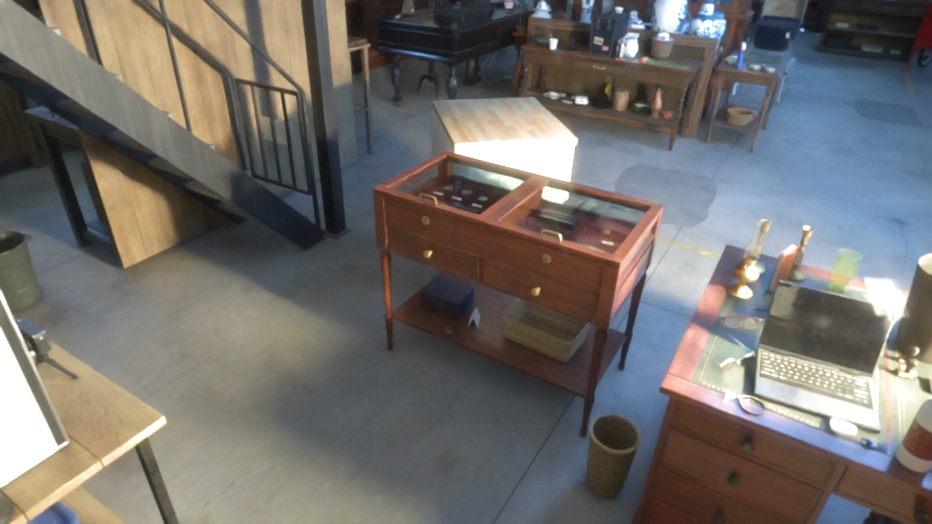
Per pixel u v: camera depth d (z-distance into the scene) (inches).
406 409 103.04
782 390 65.20
